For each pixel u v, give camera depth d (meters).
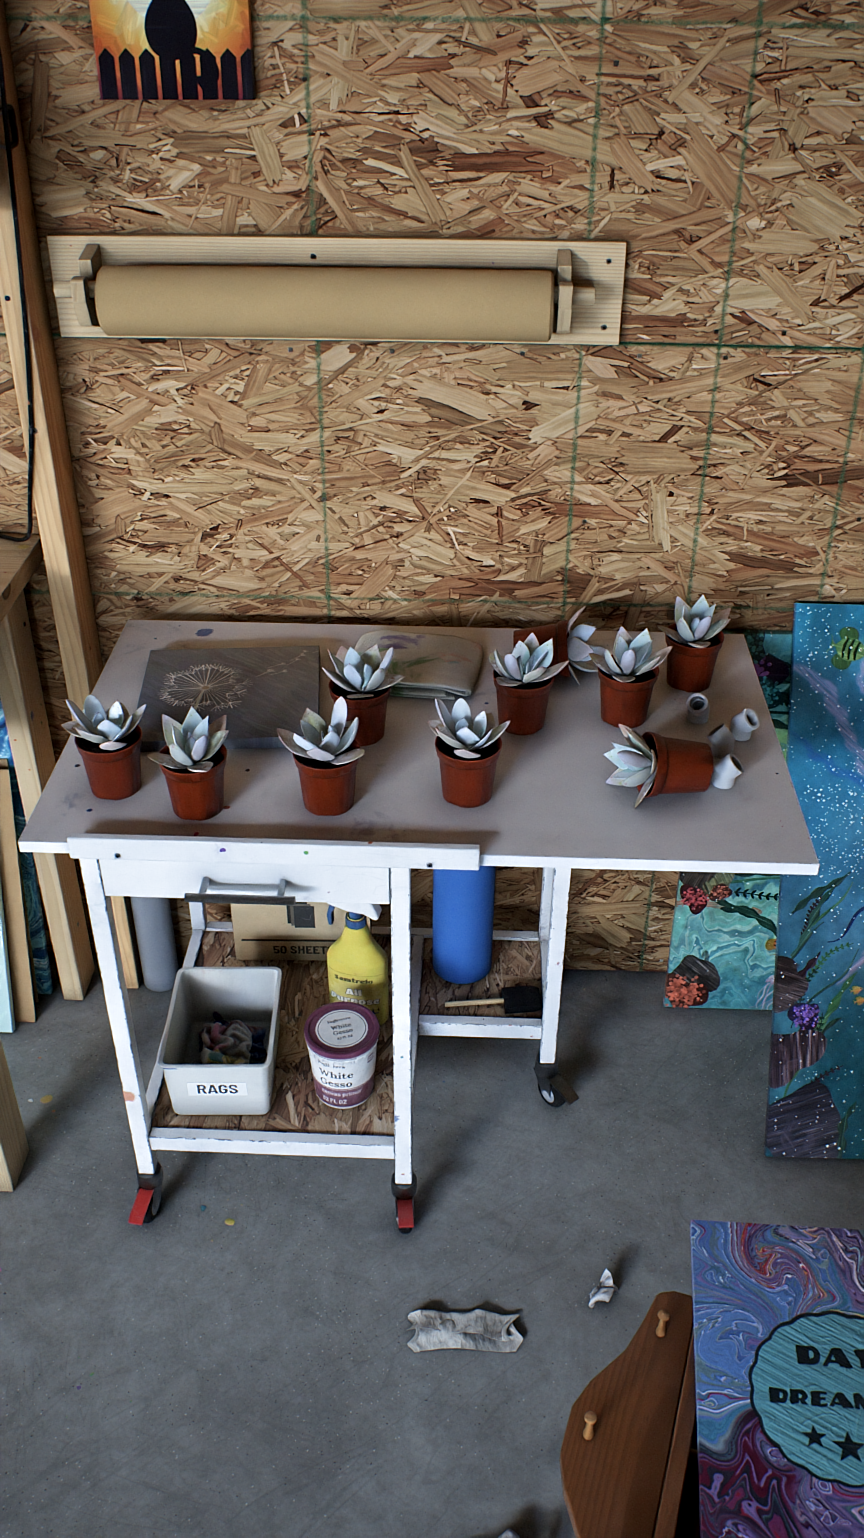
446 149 1.721
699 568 2.048
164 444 1.968
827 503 1.979
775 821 1.635
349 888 1.677
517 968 2.292
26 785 2.183
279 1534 1.659
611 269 1.781
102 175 1.755
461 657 1.935
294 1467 1.732
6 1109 2.055
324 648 1.998
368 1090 2.029
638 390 1.893
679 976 2.420
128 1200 2.088
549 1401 1.812
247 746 1.763
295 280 1.715
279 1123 2.001
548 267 1.783
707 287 1.807
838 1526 1.100
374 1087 2.063
